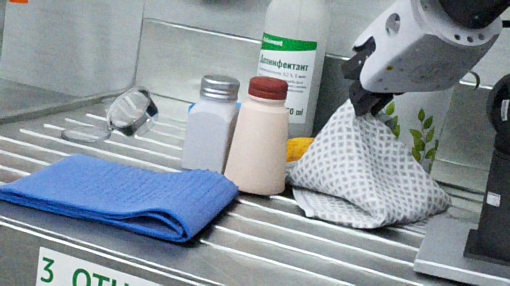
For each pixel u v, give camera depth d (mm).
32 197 894
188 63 1424
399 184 1018
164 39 1436
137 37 1477
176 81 1436
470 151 1269
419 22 882
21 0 1311
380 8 1316
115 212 877
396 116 1073
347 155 1013
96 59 1512
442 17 886
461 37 883
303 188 1072
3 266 875
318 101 1348
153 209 865
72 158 1032
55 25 1536
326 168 1018
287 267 848
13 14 1567
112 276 827
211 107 1076
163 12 1454
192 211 890
